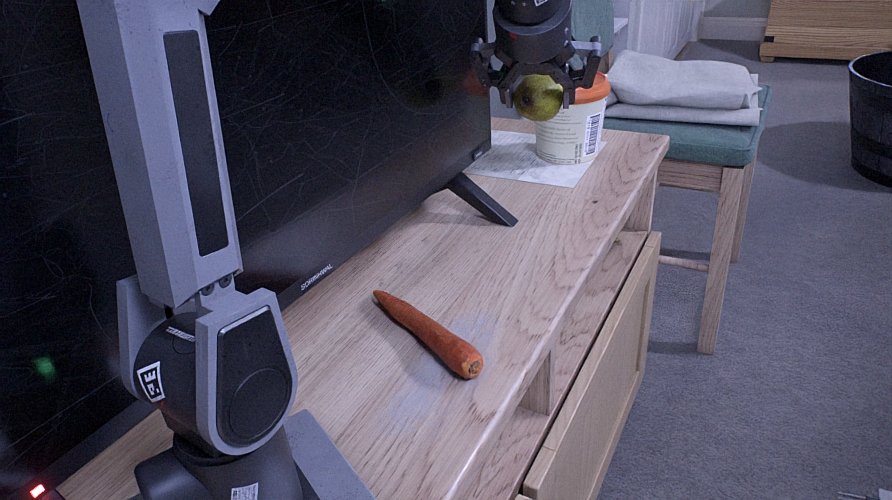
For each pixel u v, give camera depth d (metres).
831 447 1.130
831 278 1.576
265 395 0.341
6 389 0.360
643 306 1.080
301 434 0.481
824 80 2.934
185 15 0.270
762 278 1.598
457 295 0.648
